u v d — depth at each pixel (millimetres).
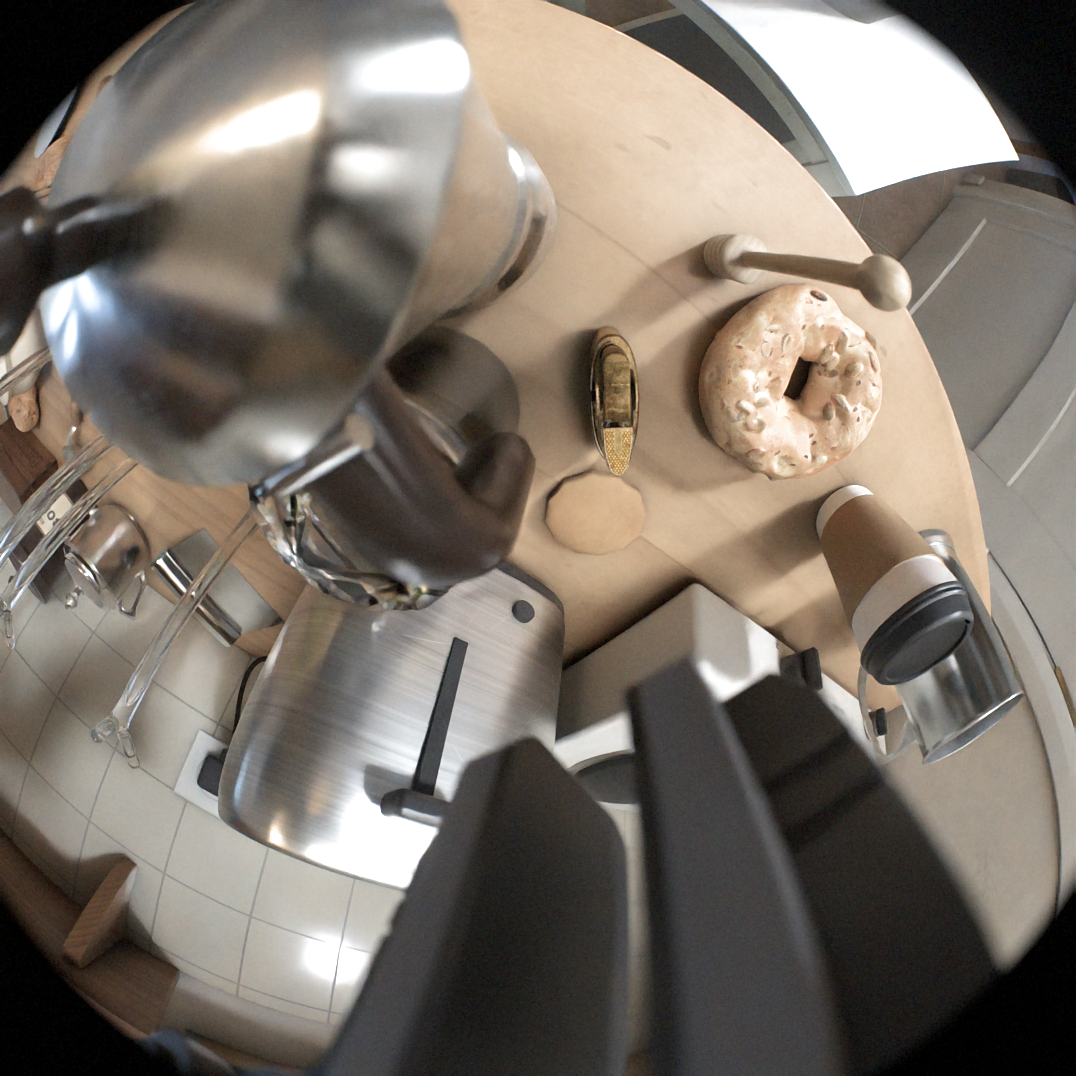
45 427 197
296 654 147
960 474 164
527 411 186
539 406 184
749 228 116
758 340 126
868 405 130
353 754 128
